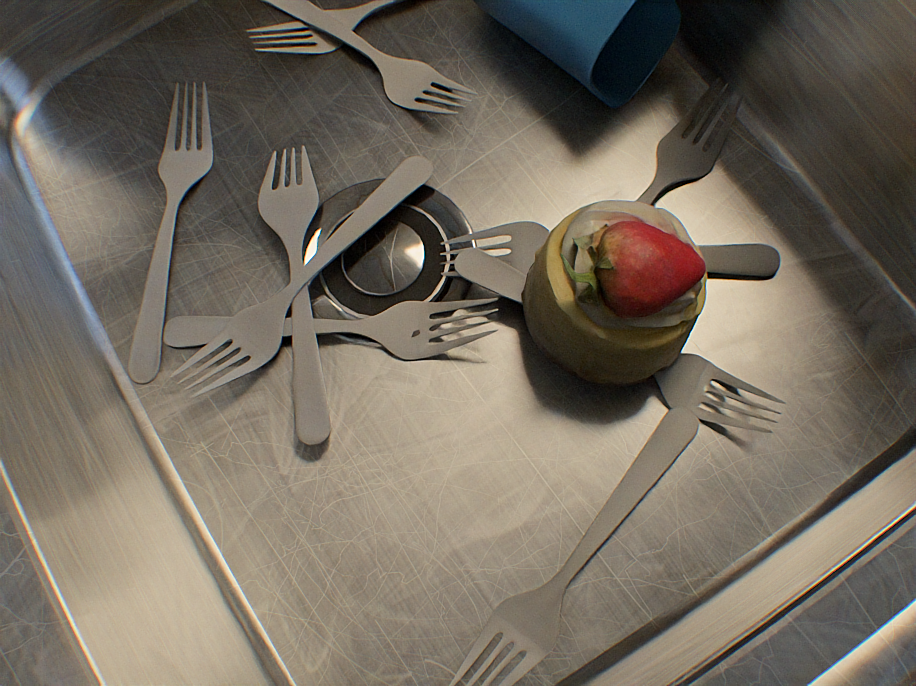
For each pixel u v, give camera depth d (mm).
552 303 416
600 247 402
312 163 506
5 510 271
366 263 480
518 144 503
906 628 245
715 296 468
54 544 281
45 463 314
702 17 491
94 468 361
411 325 470
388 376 463
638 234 394
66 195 509
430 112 513
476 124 509
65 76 539
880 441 438
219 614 399
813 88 443
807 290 467
